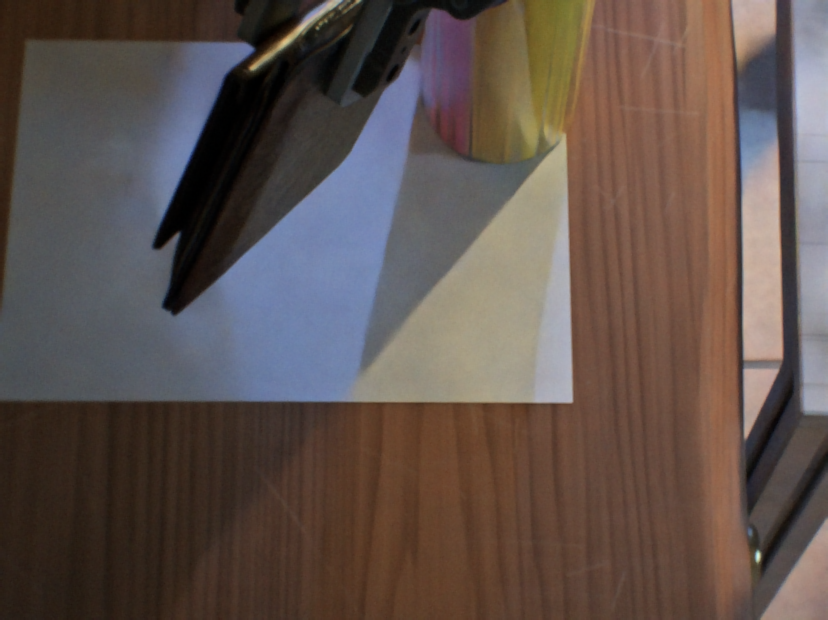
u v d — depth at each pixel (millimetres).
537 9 756
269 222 652
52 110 874
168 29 893
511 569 806
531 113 835
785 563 1053
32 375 828
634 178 875
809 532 998
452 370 837
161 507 809
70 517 806
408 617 797
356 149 874
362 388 832
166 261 850
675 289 856
